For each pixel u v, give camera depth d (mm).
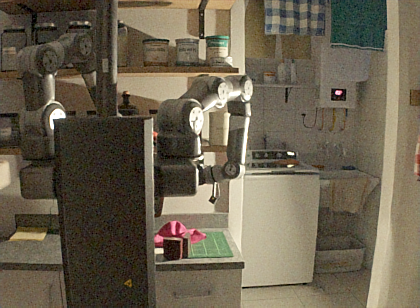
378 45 2555
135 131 864
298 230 3100
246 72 3532
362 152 3615
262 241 3093
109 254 903
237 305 1504
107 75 935
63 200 871
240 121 1339
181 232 1704
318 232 3839
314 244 3131
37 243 1614
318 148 3691
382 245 1990
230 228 1870
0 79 1529
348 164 3744
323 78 3422
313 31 2339
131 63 1725
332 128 3604
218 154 1820
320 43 3380
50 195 946
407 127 1864
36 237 1671
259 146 3653
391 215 1923
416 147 1830
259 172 2996
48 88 1023
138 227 900
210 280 1478
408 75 1807
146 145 876
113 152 866
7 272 1420
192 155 1078
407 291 2026
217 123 1567
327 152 3503
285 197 3046
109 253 903
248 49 2706
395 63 1825
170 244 1476
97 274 908
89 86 1244
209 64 1530
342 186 3204
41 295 1444
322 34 2335
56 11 1651
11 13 1611
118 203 886
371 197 3445
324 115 3647
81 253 896
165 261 1464
